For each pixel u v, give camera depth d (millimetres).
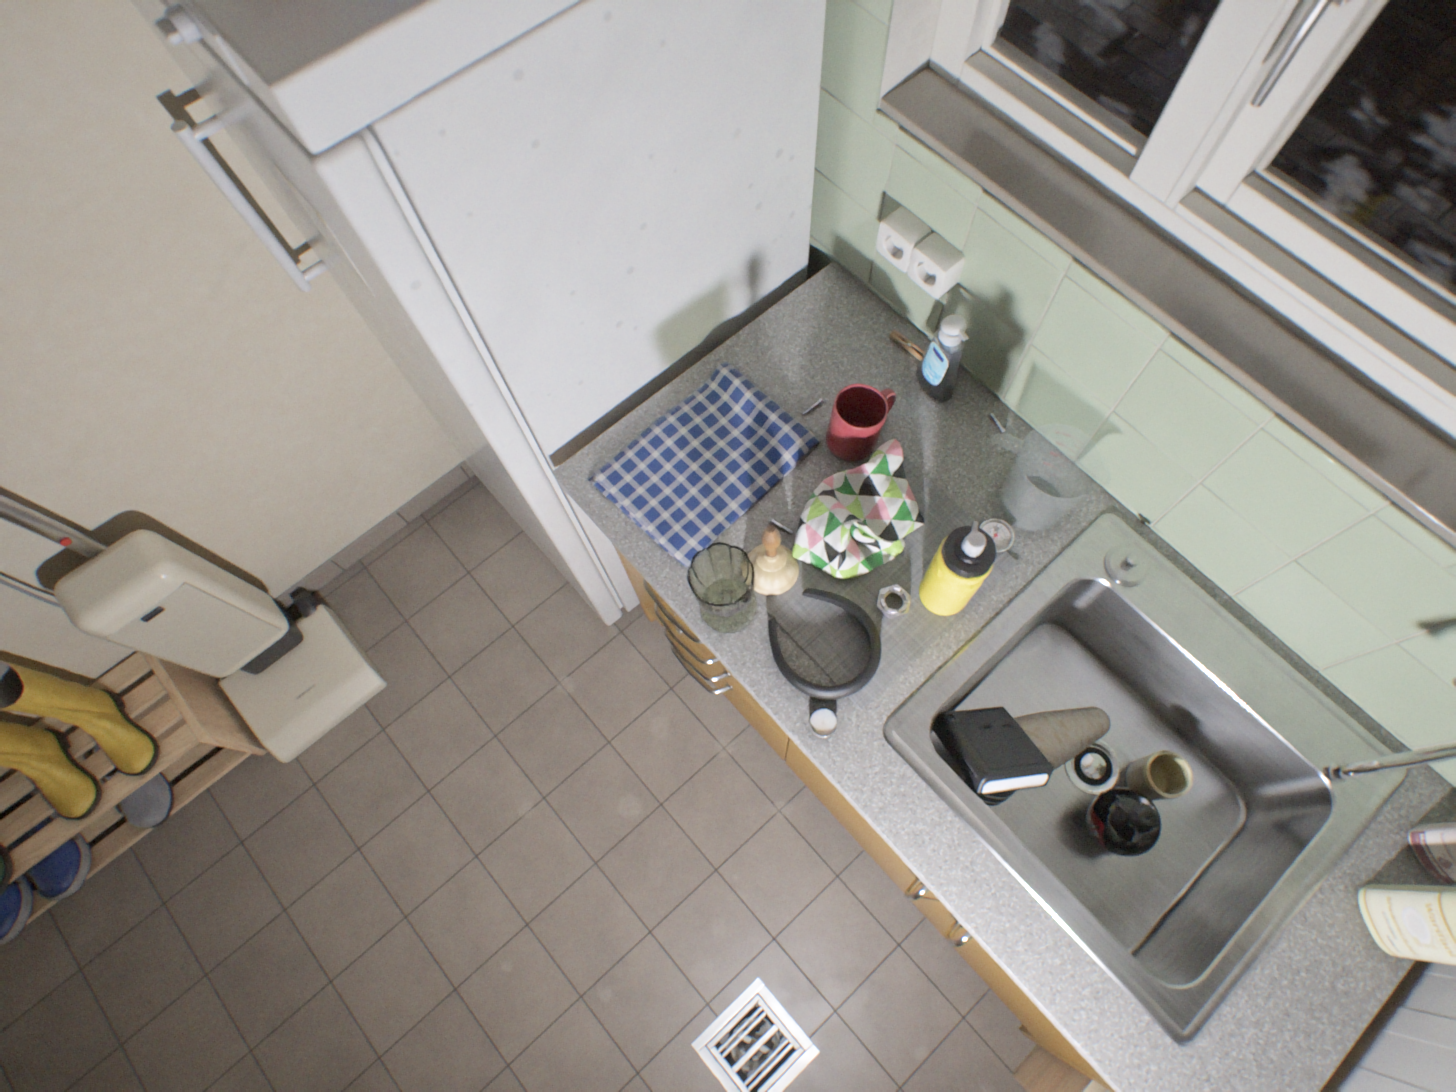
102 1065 1803
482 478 2103
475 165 846
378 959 1878
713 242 1235
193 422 1573
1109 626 1317
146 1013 1838
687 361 1435
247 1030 1825
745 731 2069
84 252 1235
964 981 1861
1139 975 1054
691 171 1086
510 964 1874
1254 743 1217
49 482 1458
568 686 2111
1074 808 1313
